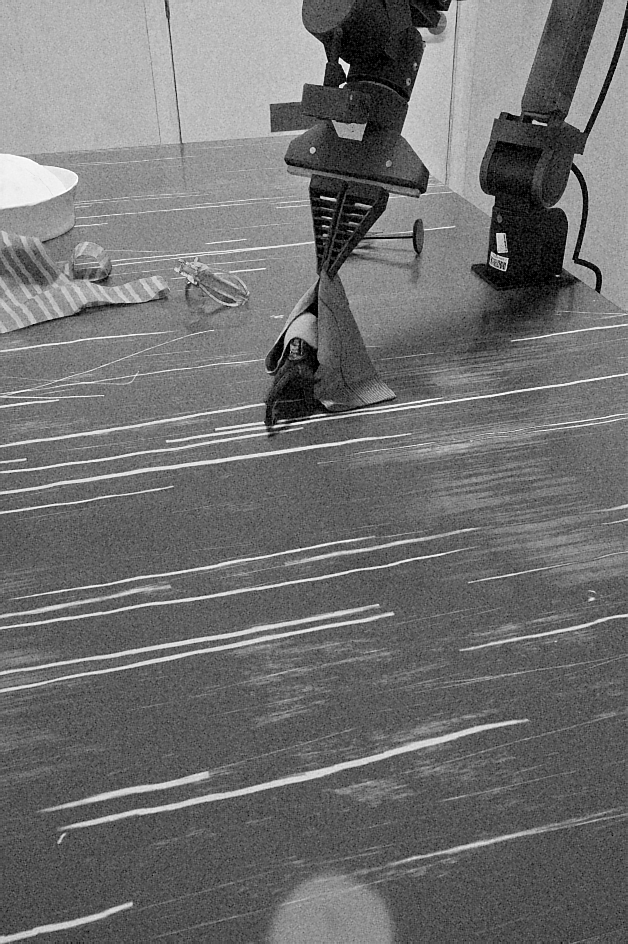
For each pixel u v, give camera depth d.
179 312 0.949
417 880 0.388
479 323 0.909
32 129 2.396
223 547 0.595
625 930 0.369
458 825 0.410
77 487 0.661
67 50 2.312
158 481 0.666
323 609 0.540
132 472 0.677
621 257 2.528
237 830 0.410
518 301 0.958
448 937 0.366
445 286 1.000
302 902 0.380
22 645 0.518
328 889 0.385
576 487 0.648
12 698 0.483
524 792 0.425
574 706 0.470
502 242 0.974
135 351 0.866
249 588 0.558
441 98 2.644
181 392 0.790
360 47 0.678
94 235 1.186
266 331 0.902
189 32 2.366
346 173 0.732
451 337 0.880
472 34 2.548
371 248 1.118
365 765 0.440
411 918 0.373
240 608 0.542
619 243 2.527
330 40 0.669
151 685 0.489
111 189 1.385
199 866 0.395
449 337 0.881
